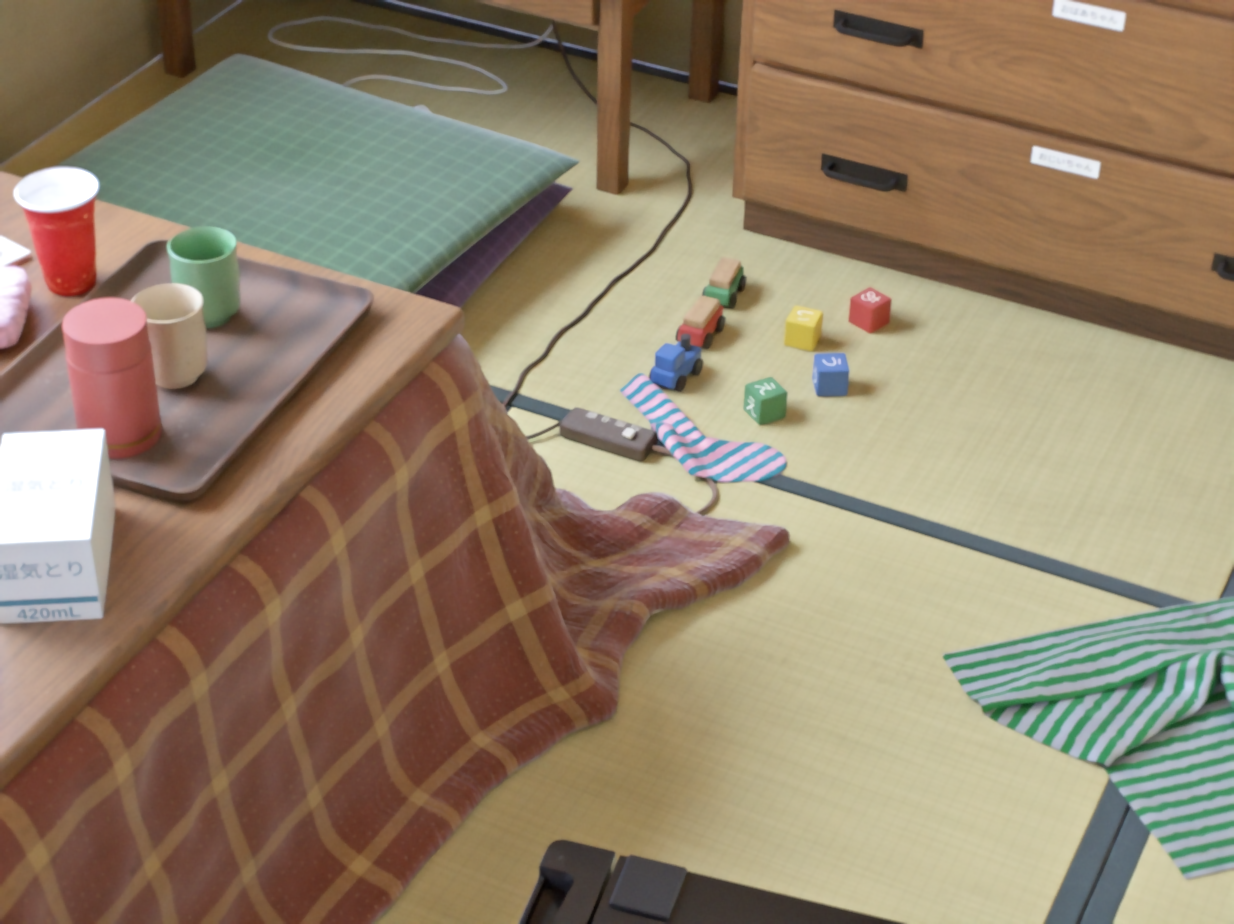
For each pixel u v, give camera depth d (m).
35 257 2.305
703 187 3.217
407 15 3.634
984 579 2.537
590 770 2.286
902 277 3.037
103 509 1.900
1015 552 2.576
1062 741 2.326
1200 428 2.775
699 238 3.107
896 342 2.912
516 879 2.167
